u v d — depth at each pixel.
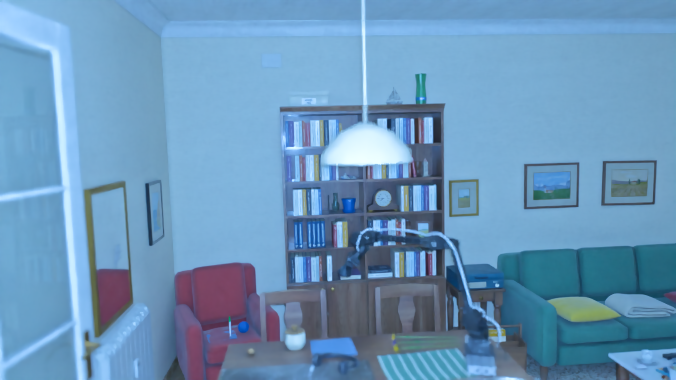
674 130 4.561
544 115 4.435
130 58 3.285
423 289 3.189
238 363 2.468
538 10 3.960
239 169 4.232
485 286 4.080
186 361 3.482
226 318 3.954
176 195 4.203
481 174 4.430
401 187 4.084
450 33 4.286
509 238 4.508
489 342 2.530
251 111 4.198
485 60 4.342
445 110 4.349
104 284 2.643
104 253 2.658
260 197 4.269
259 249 4.308
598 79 4.451
